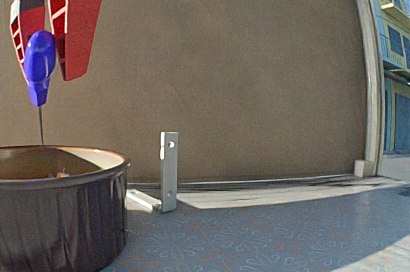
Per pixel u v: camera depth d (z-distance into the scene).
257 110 0.505
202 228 0.274
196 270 0.187
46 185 0.126
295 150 0.535
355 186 0.462
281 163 0.527
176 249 0.222
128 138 0.444
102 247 0.167
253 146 0.509
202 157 0.485
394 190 0.411
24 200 0.119
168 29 0.438
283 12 0.501
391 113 9.058
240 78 0.490
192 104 0.468
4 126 0.369
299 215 0.315
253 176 0.515
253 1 0.483
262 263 0.199
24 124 0.384
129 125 0.442
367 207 0.328
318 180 0.523
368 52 0.556
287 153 0.529
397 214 0.281
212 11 0.463
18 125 0.379
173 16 0.438
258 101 0.504
